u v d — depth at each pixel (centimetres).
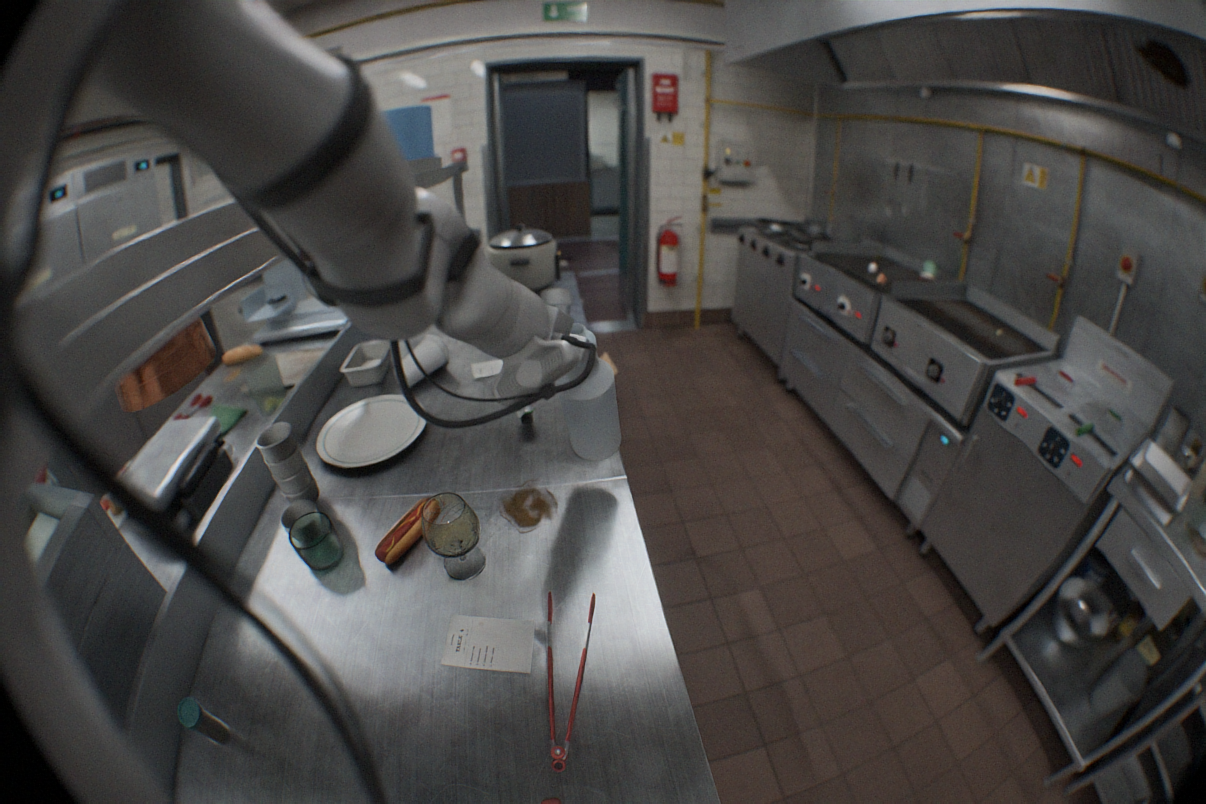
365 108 12.5
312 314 140.3
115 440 110.2
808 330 229.9
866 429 180.3
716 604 144.3
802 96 277.9
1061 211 112.4
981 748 71.0
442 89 238.0
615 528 67.2
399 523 62.3
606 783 33.0
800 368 242.4
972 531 118.2
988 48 109.8
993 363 115.5
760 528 175.7
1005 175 139.4
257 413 91.6
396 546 58.0
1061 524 79.3
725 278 345.7
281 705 33.4
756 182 309.5
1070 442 78.4
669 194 304.7
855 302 187.2
